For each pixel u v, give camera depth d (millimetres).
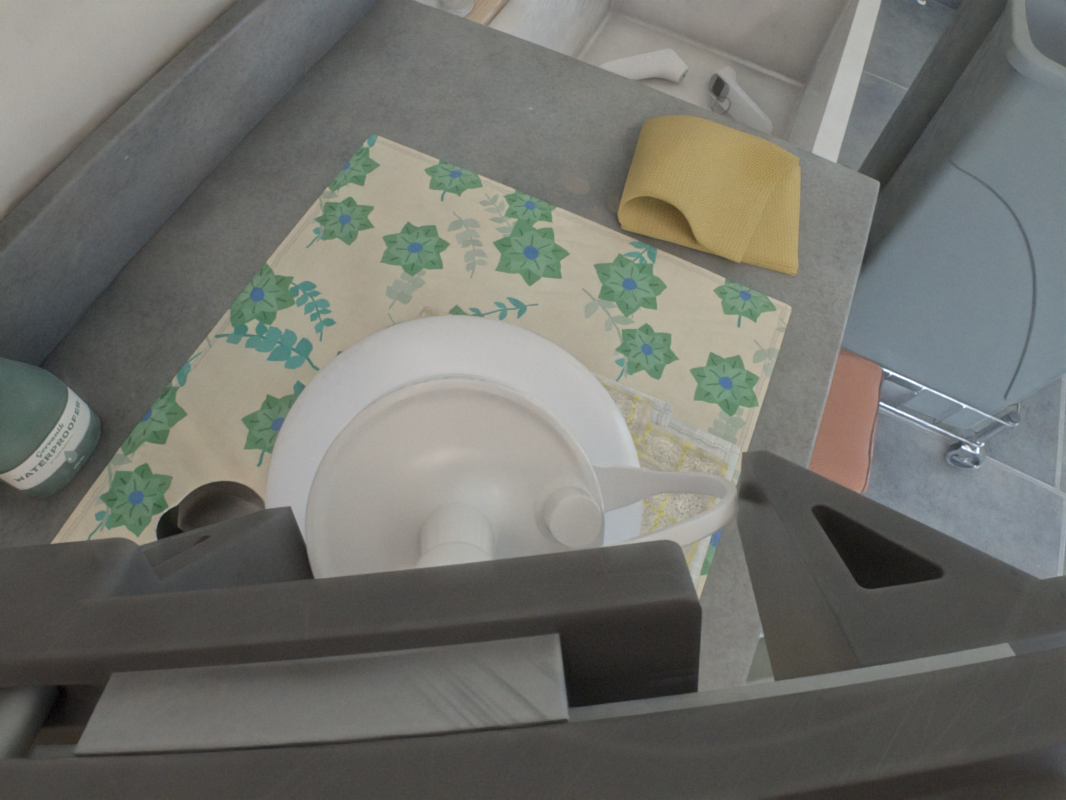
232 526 102
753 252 547
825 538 93
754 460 111
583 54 1050
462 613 56
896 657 75
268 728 51
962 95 929
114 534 407
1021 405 1579
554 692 52
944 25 2270
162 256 499
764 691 55
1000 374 1209
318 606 59
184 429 440
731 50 1076
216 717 53
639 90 627
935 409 1368
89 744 51
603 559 60
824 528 101
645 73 1014
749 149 570
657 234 545
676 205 512
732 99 1004
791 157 558
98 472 423
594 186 567
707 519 98
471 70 618
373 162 556
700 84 1047
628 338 503
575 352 493
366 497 118
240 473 431
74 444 404
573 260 529
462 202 545
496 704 51
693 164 537
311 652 57
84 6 399
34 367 377
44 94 401
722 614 422
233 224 518
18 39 367
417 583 60
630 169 558
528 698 51
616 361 494
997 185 908
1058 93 770
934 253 1059
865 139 1939
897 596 82
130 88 464
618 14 1105
